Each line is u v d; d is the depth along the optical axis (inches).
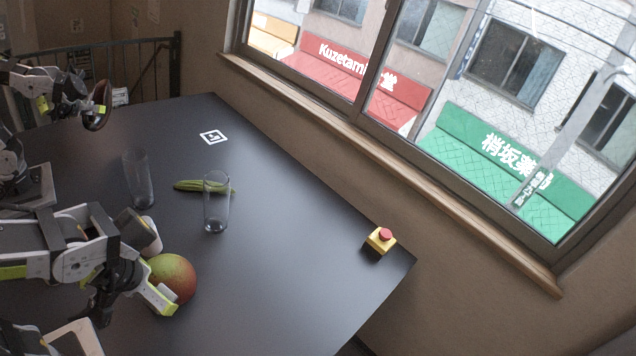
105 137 34.27
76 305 17.30
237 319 21.26
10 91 40.94
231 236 27.91
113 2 115.59
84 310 12.58
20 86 16.40
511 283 26.87
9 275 6.74
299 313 23.18
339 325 23.12
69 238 9.45
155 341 17.72
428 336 38.01
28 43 57.62
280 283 25.14
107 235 10.54
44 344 10.35
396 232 36.78
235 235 28.15
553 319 23.77
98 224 11.56
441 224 31.59
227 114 47.68
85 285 18.88
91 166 29.39
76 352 13.87
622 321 17.80
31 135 29.81
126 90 62.21
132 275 13.66
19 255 7.14
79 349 14.12
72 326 15.49
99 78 140.95
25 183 21.63
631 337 15.27
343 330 22.80
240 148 40.57
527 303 25.85
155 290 14.98
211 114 46.35
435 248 33.11
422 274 35.68
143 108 42.59
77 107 22.98
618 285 18.04
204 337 19.25
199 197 30.88
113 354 15.75
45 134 30.91
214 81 58.50
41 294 16.55
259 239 28.60
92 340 15.40
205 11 53.09
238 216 30.30
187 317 20.10
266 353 19.63
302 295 24.71
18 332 9.24
